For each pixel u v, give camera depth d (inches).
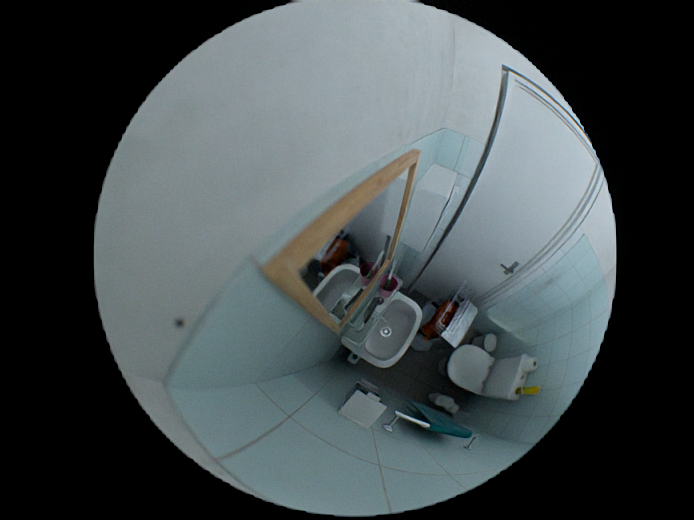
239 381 6.06
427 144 14.09
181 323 2.69
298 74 2.19
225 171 2.66
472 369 33.04
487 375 31.61
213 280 3.64
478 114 13.27
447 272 47.90
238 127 2.23
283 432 4.60
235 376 5.60
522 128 9.52
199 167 2.00
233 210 3.42
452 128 18.40
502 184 20.01
